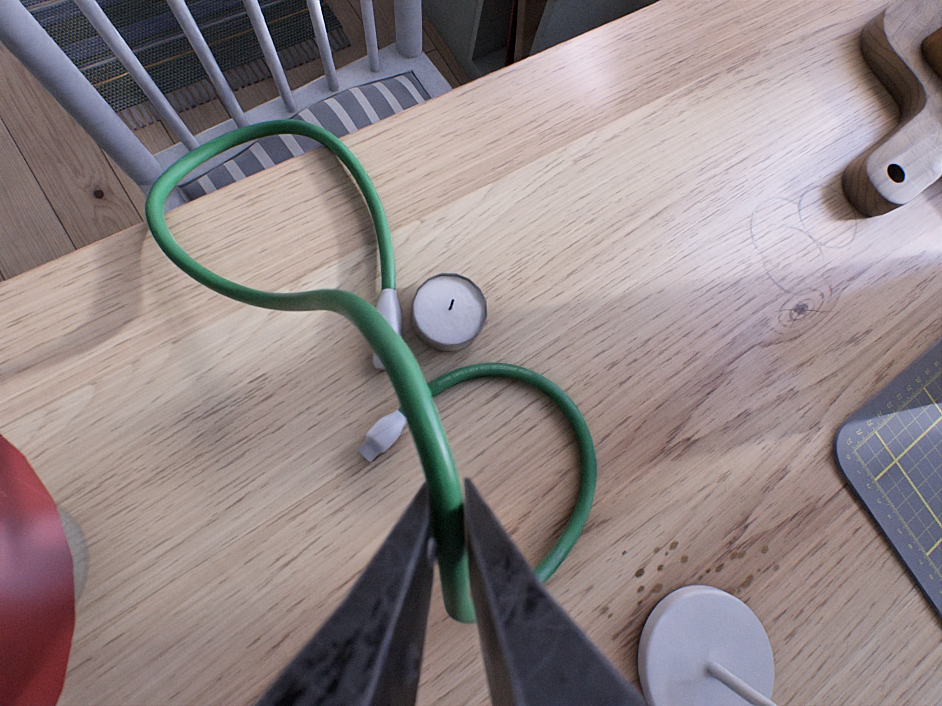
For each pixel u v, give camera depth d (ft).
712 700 0.695
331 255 0.756
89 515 0.626
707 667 0.703
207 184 1.643
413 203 0.800
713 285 0.877
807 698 0.754
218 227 0.732
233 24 3.454
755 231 0.920
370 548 0.681
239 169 1.641
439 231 0.798
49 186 3.017
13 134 3.040
